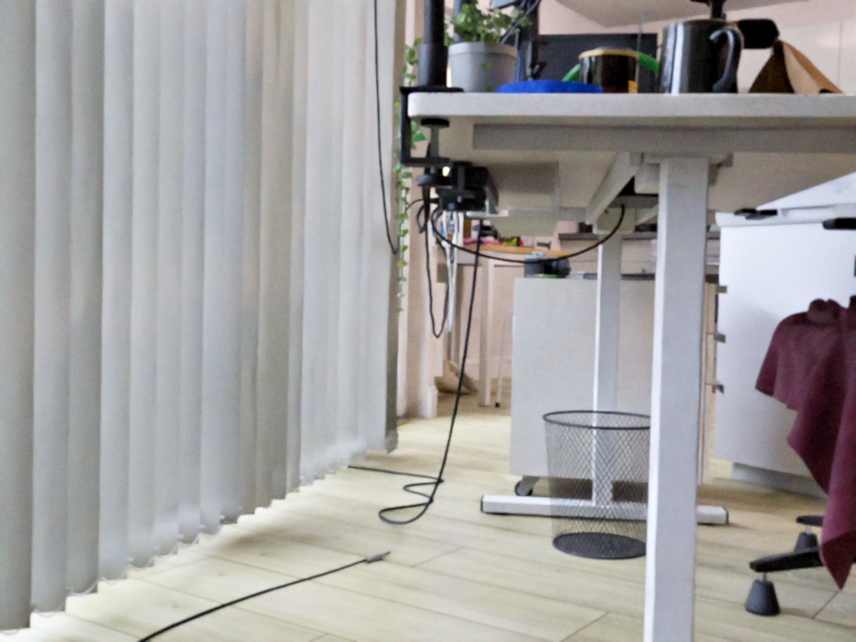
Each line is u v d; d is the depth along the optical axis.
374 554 2.046
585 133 1.159
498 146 1.170
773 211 2.233
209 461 2.037
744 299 2.843
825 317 1.805
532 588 1.845
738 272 2.859
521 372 2.560
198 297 1.946
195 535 1.966
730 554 2.120
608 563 2.025
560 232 6.599
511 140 1.168
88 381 1.626
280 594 1.774
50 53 1.517
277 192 2.338
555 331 2.543
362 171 2.836
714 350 6.032
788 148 1.136
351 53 2.737
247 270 2.186
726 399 2.896
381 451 3.284
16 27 1.437
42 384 1.535
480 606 1.735
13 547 1.469
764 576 1.746
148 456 1.796
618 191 1.534
